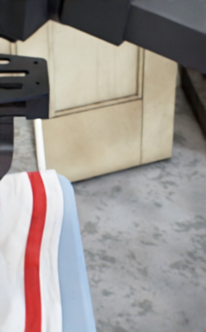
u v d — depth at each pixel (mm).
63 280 647
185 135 2598
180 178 2372
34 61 512
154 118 2352
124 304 1889
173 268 2007
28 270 655
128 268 2007
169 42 374
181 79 2899
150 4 377
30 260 667
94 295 1917
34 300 623
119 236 2123
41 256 672
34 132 885
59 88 2172
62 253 678
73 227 712
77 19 387
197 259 2038
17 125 899
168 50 377
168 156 2449
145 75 2262
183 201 2267
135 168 2421
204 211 2224
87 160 2320
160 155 2433
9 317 607
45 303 619
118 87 2256
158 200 2271
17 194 753
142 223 2174
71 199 752
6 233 701
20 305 619
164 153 2436
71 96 2202
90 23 385
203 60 371
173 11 376
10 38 388
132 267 2010
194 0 392
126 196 2289
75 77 2177
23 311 613
